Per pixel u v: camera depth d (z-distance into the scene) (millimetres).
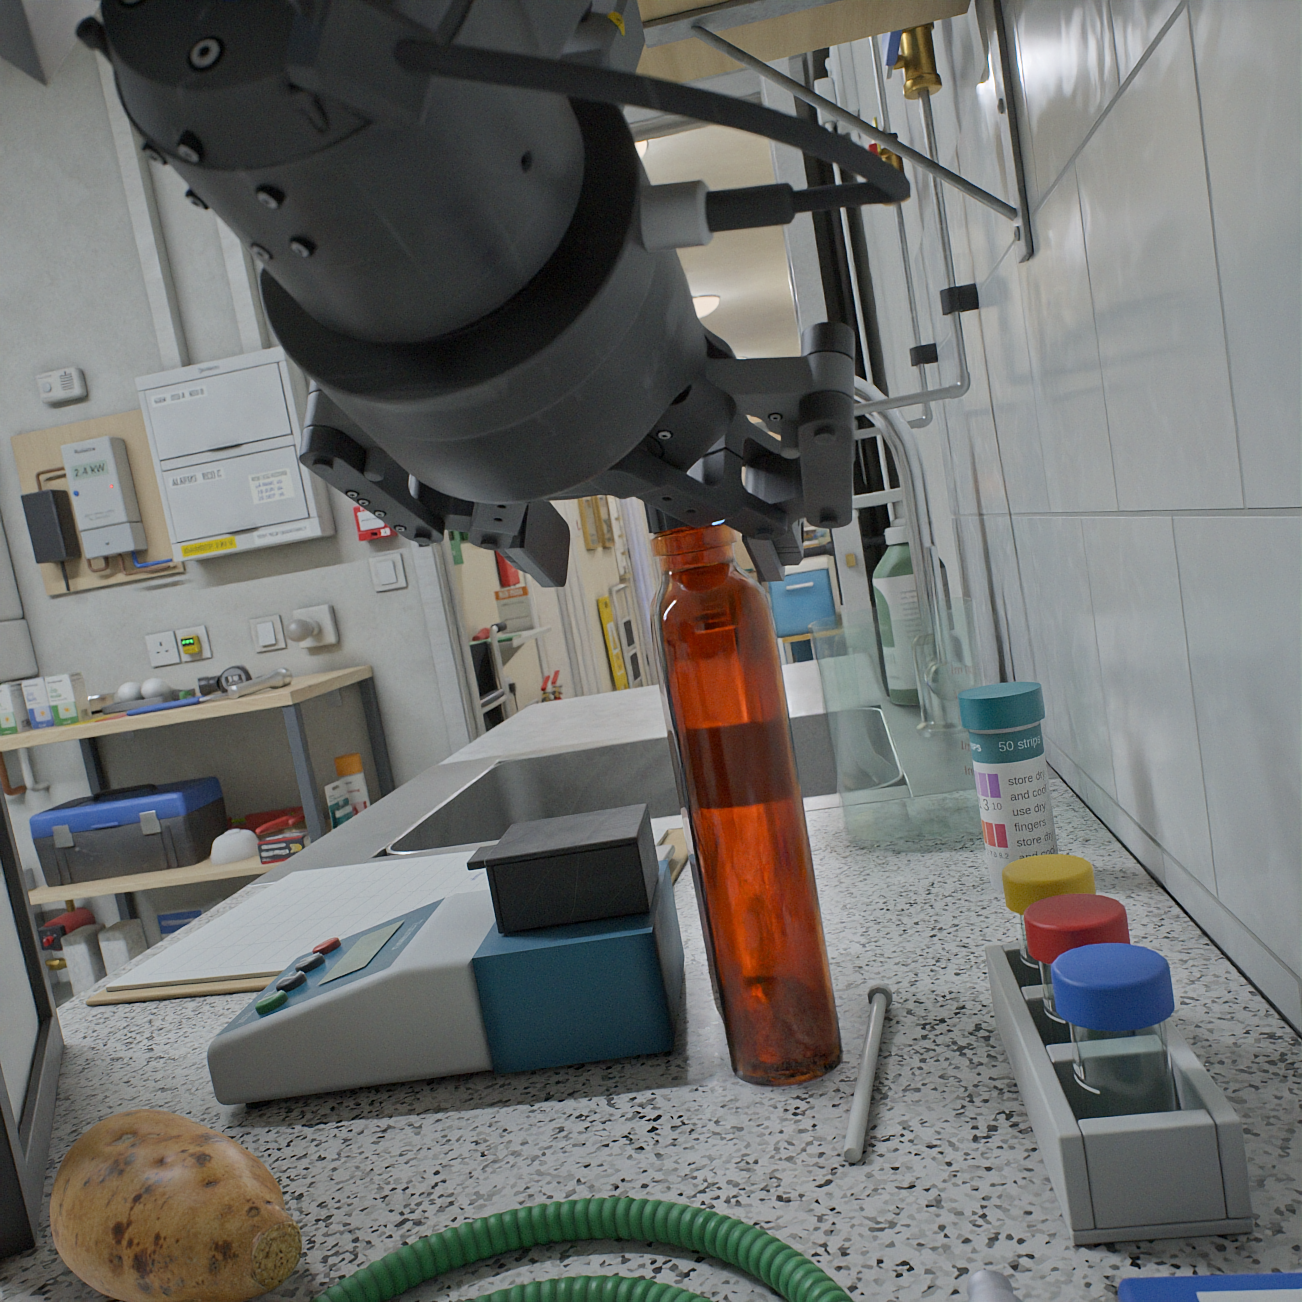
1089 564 566
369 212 163
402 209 164
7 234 2918
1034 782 536
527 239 183
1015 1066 364
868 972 481
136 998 610
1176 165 361
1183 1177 282
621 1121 392
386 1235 348
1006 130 583
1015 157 576
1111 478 499
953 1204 314
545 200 182
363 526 2841
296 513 2806
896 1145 348
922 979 465
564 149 184
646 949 429
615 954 430
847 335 252
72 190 2879
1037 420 638
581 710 1616
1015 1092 366
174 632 2998
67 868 2732
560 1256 322
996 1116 354
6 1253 373
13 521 3023
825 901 579
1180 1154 281
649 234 200
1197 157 343
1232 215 323
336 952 510
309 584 2932
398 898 699
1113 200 433
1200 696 421
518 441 212
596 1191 351
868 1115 368
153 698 2747
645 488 267
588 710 1603
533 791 1189
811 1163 346
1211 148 331
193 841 2716
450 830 1016
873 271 1660
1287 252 292
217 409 2799
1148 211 395
